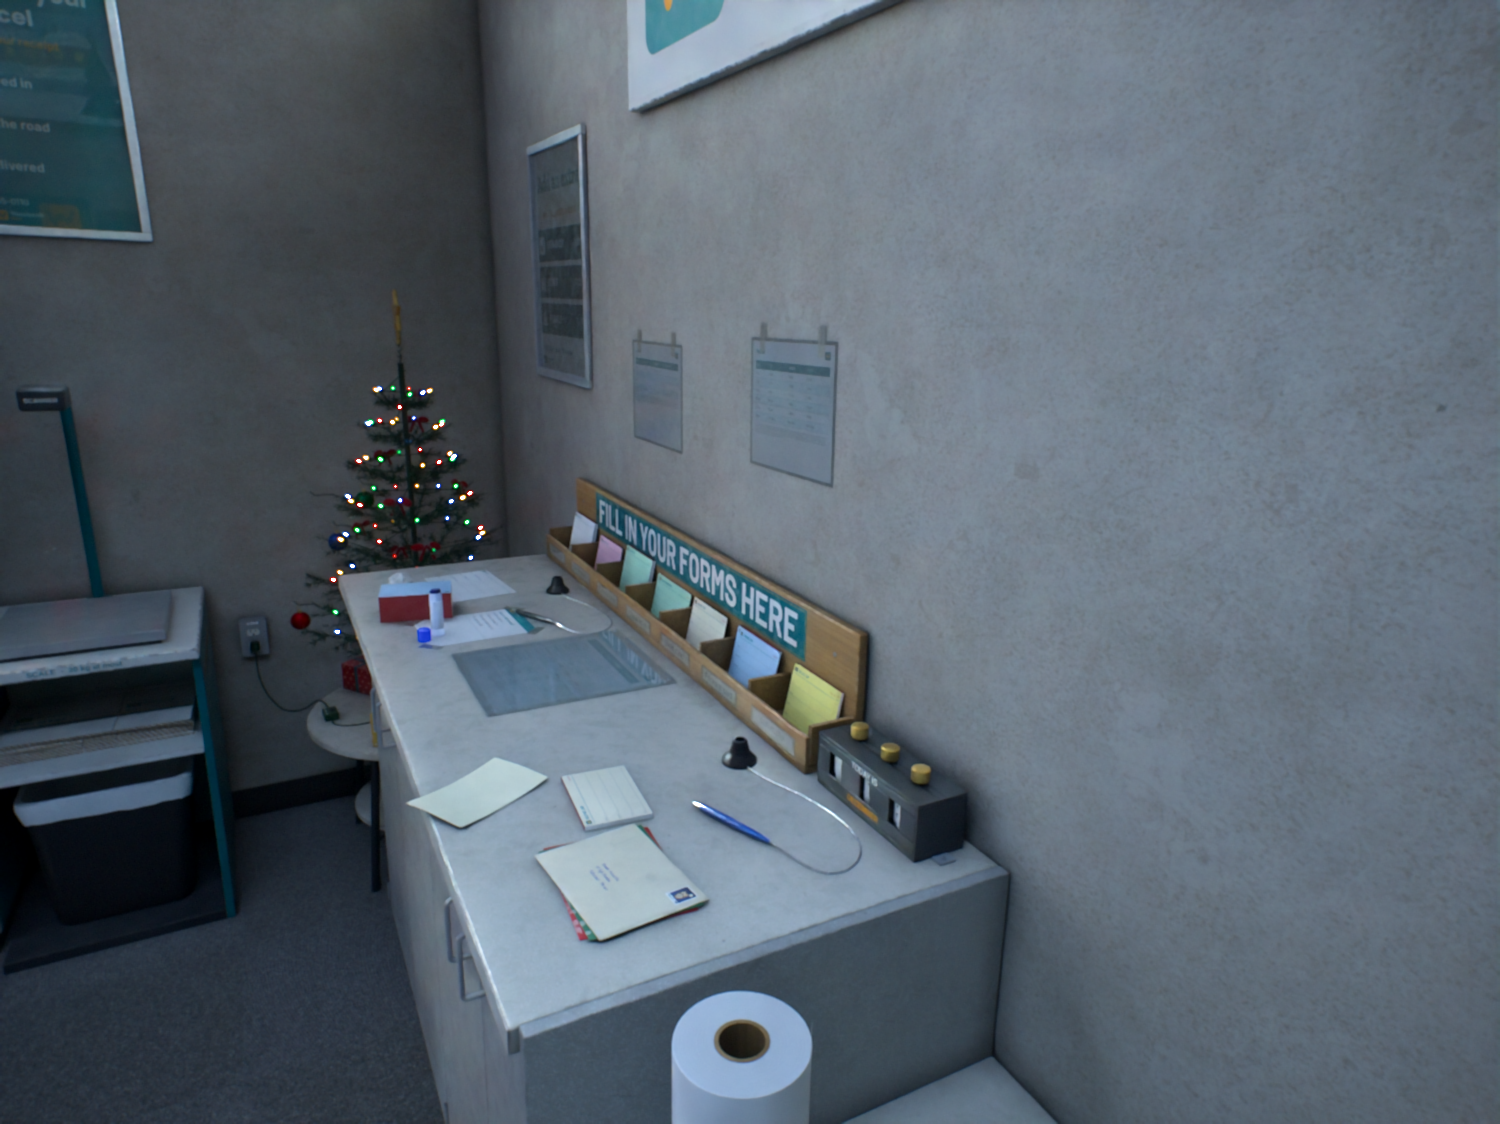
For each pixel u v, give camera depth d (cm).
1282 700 81.1
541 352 267.0
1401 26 68.2
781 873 112.4
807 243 139.1
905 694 129.4
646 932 101.6
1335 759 77.7
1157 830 94.3
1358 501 73.9
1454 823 70.5
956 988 114.3
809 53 133.5
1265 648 82.0
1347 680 76.1
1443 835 71.3
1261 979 86.0
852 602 138.7
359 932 257.5
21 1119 200.4
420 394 262.3
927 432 119.2
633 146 192.8
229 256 272.1
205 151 263.7
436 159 290.5
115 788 248.1
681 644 171.2
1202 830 89.6
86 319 260.6
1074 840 104.4
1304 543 78.0
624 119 195.4
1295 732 80.4
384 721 215.5
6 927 255.1
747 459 163.3
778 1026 86.3
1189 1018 93.5
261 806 313.3
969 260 109.2
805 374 143.3
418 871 185.7
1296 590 79.0
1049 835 107.7
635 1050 93.5
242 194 269.9
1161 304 87.4
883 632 132.5
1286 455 78.5
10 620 243.6
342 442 297.6
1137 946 98.2
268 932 257.1
